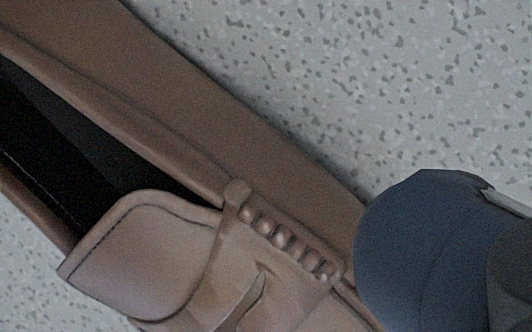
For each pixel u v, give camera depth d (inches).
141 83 18.32
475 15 16.96
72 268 18.38
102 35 18.49
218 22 18.97
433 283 4.76
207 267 17.75
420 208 4.96
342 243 17.96
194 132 18.12
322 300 17.95
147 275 17.98
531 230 4.65
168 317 18.48
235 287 17.79
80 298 23.34
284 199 17.93
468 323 4.61
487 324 4.57
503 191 18.07
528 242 4.57
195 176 17.65
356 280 5.18
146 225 17.61
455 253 4.73
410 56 17.73
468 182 5.15
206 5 18.92
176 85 18.54
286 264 17.73
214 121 18.36
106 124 17.75
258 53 18.90
